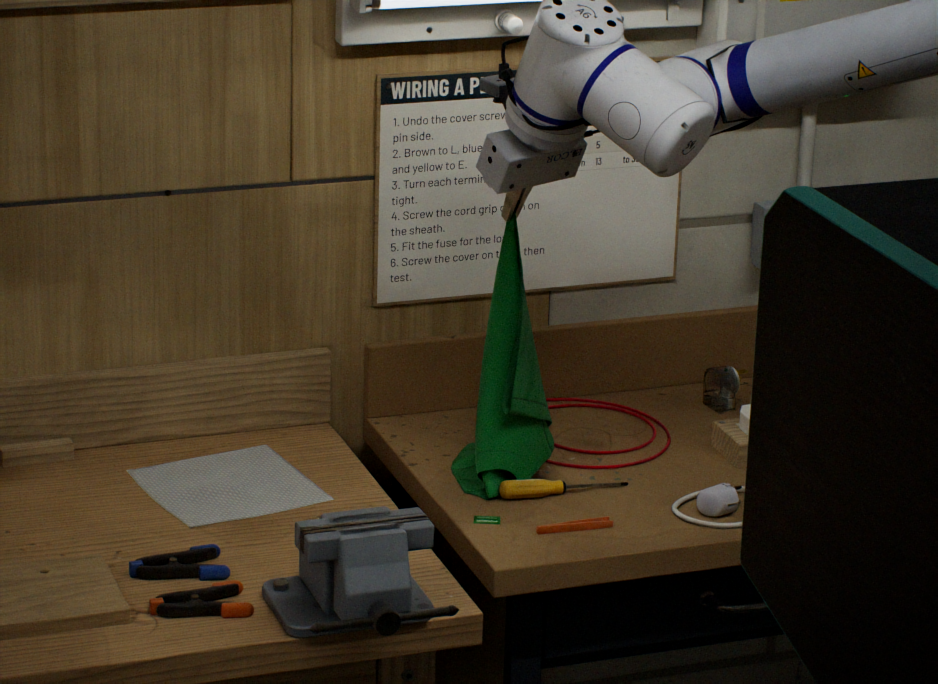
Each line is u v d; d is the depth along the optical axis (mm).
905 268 1386
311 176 3318
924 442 1384
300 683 2906
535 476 3275
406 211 3373
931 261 1400
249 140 3274
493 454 3205
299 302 3372
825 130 3553
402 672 2946
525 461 3229
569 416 3468
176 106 3227
